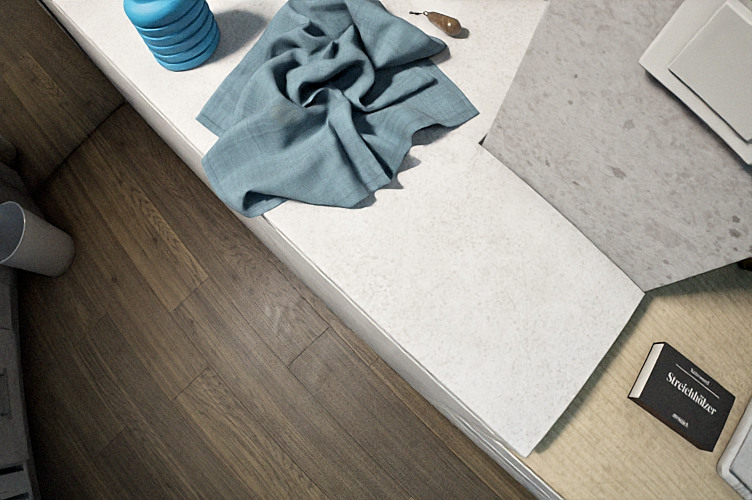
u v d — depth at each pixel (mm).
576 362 317
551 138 290
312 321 1291
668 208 246
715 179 199
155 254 1347
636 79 197
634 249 306
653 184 242
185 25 337
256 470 1181
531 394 312
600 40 196
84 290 1318
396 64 368
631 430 346
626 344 366
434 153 362
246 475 1177
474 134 366
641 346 365
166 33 333
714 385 335
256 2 410
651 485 332
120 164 1434
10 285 1245
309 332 1283
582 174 293
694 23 141
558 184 325
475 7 406
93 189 1412
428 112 368
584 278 334
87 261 1344
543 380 315
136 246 1355
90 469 1169
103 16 416
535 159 324
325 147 334
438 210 349
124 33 406
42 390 1231
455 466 1180
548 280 334
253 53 382
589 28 195
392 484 1170
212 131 368
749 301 373
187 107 378
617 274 334
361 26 355
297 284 1319
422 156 361
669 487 331
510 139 330
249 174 347
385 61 359
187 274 1330
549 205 350
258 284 1320
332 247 342
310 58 369
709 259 244
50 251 1211
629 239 302
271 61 349
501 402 311
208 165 357
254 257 1342
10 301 1237
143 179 1416
